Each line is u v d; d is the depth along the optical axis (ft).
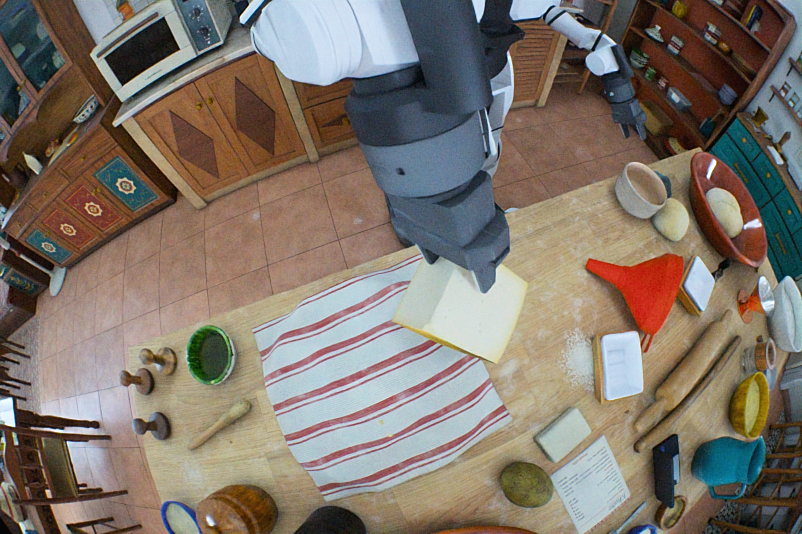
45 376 3.316
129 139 3.784
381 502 1.167
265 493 1.125
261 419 1.355
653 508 0.939
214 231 5.093
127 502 2.480
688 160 2.193
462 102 0.441
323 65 0.411
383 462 1.207
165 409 1.321
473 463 1.255
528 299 1.634
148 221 5.297
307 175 5.574
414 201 0.721
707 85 3.650
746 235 1.692
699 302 1.437
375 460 1.206
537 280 1.682
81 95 2.885
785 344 1.021
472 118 0.571
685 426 1.166
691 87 4.402
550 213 1.882
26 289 3.723
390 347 1.387
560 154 5.752
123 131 3.578
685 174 2.097
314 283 1.704
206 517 0.772
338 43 0.379
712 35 2.660
